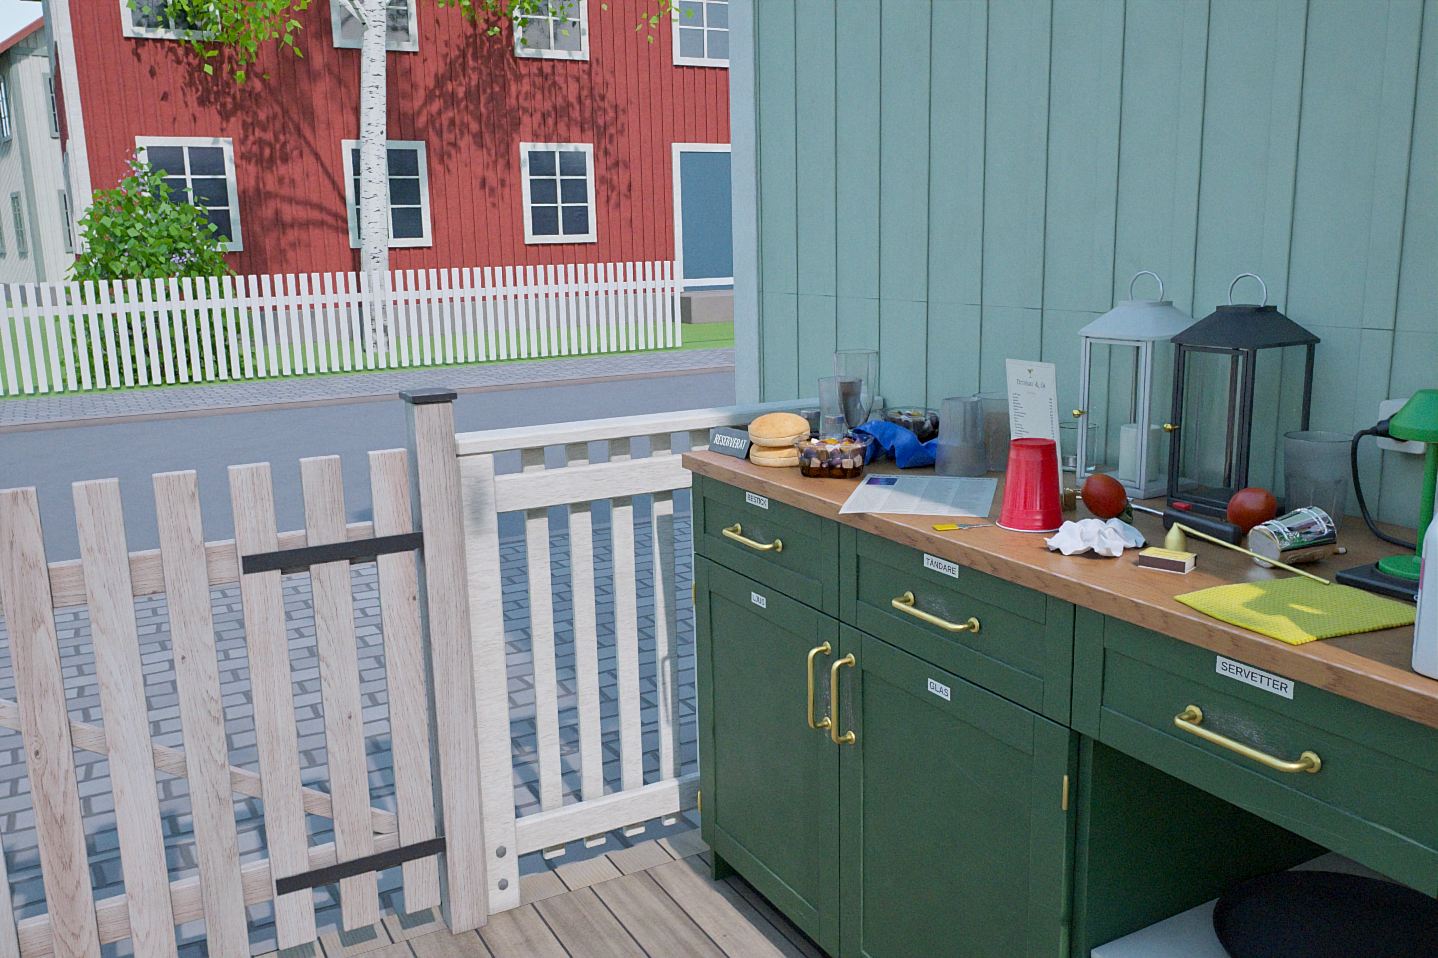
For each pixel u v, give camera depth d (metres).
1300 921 1.578
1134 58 1.933
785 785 2.128
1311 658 1.147
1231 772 1.269
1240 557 1.487
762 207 2.984
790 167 2.844
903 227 2.503
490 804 2.327
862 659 1.859
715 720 2.344
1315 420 1.726
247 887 2.114
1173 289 1.912
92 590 1.897
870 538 1.803
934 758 1.732
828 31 2.647
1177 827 1.580
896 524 1.707
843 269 2.710
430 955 2.236
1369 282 1.627
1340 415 1.691
